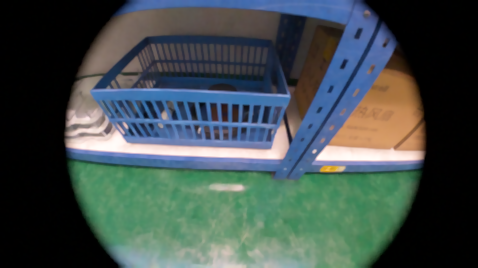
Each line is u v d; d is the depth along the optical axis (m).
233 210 0.506
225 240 0.449
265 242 0.453
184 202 0.508
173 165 0.500
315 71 0.515
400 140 0.510
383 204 0.540
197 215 0.487
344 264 0.415
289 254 0.434
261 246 0.445
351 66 0.235
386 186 0.589
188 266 0.397
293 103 0.683
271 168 0.516
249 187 0.558
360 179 0.605
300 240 0.460
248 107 0.589
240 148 0.515
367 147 0.550
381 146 0.542
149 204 0.492
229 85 0.661
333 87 0.270
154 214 0.475
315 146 0.413
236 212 0.503
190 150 0.497
